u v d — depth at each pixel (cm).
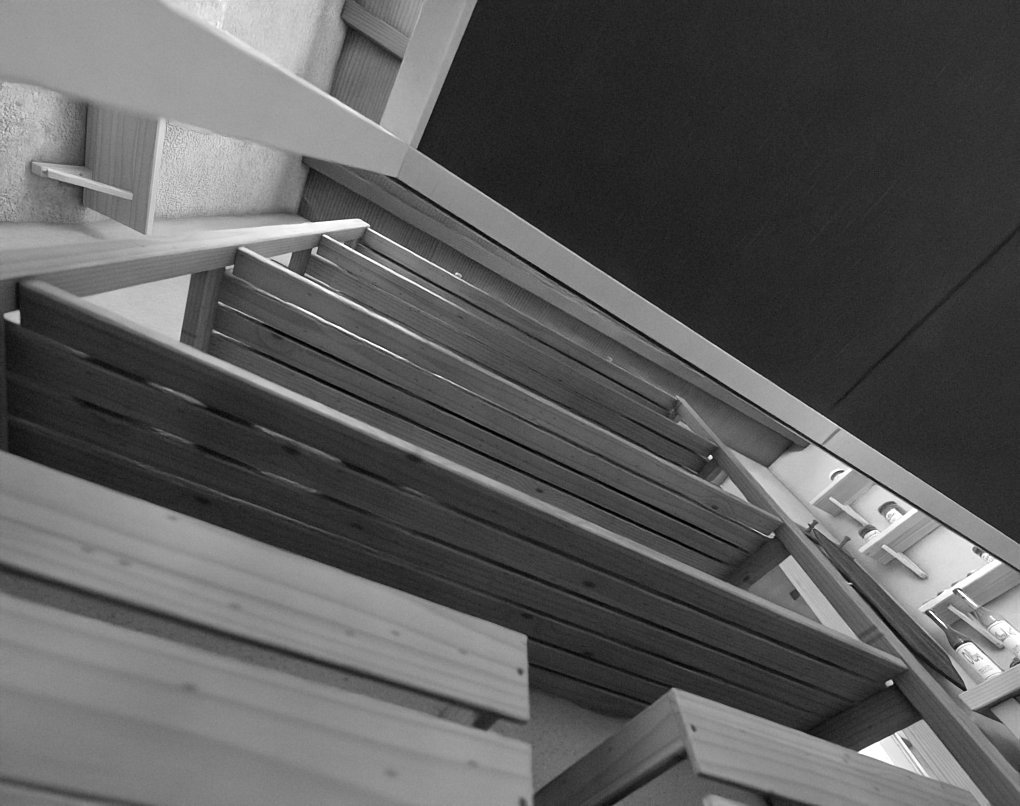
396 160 52.2
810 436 75.1
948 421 78.9
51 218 98.0
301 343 68.1
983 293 67.5
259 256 61.8
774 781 32.4
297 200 204.0
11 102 80.4
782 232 63.2
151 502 44.5
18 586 43.2
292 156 183.2
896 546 192.3
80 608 44.2
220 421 39.7
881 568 199.0
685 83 54.7
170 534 24.9
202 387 38.0
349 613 26.4
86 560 21.7
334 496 44.0
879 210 61.8
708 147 58.1
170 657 20.3
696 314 69.3
